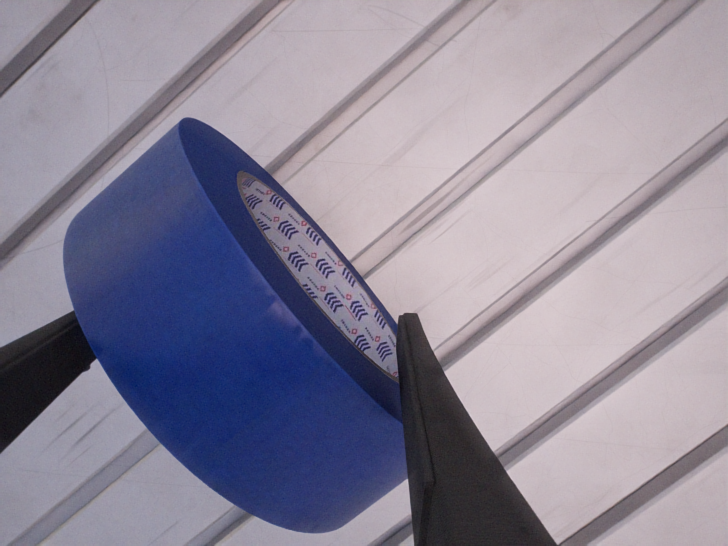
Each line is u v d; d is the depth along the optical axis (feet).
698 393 0.667
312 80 0.640
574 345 0.666
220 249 0.287
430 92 0.635
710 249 0.644
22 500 0.728
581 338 0.665
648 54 0.619
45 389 0.291
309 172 0.654
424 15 0.624
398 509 0.705
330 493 0.335
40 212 0.692
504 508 0.178
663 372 0.665
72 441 0.713
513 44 0.624
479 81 0.631
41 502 0.727
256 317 0.282
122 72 0.648
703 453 0.696
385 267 0.664
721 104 0.622
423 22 0.625
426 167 0.647
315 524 0.355
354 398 0.298
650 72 0.621
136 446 0.752
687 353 0.661
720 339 0.657
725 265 0.645
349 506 0.362
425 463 0.204
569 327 0.663
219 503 0.715
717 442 0.695
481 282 0.661
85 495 0.766
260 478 0.308
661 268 0.649
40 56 0.689
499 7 0.619
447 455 0.206
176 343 0.288
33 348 0.285
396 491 0.702
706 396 0.667
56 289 0.687
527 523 0.171
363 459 0.326
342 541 0.714
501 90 0.631
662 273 0.650
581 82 0.663
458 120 0.638
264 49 0.637
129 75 0.648
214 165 0.370
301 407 0.294
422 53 0.667
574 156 0.637
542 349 0.669
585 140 0.634
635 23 0.616
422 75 0.633
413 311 0.670
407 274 0.664
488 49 0.626
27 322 0.695
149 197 0.318
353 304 0.594
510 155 0.660
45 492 0.725
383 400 0.320
